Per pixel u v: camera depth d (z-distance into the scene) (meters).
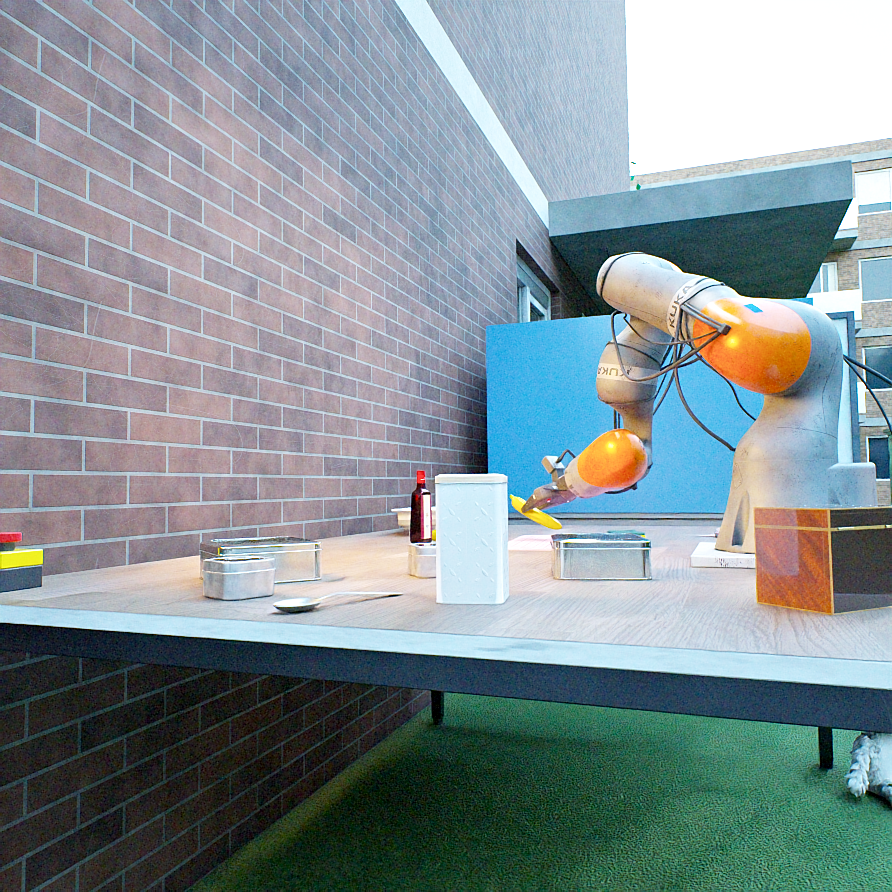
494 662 0.701
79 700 1.337
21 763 1.223
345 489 2.314
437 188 3.180
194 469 1.649
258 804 1.836
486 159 3.897
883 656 0.594
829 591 0.782
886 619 0.753
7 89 1.237
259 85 1.935
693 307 1.453
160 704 1.528
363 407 2.449
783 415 1.323
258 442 1.883
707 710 0.632
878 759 2.023
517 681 0.692
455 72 3.457
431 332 3.060
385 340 2.629
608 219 5.199
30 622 0.901
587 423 3.147
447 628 0.733
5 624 0.929
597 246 5.567
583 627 0.729
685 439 3.010
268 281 1.947
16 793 1.213
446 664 0.718
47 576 1.220
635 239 5.418
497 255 4.041
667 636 0.682
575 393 3.170
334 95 2.324
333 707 2.201
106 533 1.407
